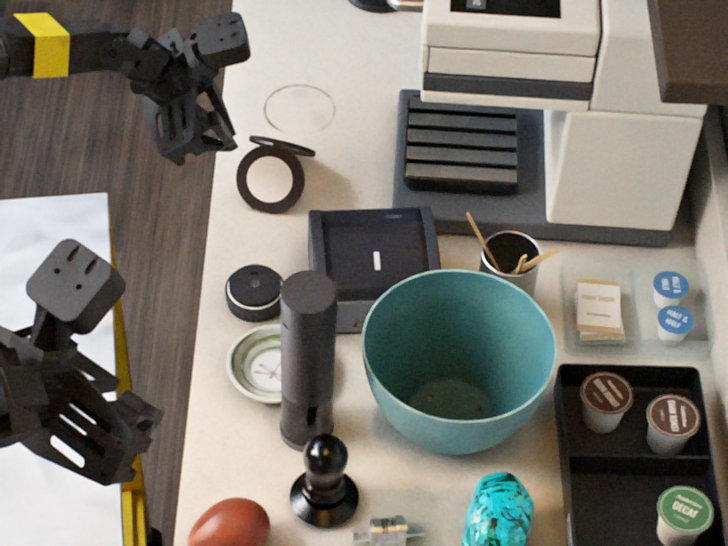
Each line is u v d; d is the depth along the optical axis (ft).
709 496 4.985
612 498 5.002
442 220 5.630
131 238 9.537
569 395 5.250
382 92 6.157
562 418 5.051
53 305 3.270
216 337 5.378
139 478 7.505
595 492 5.014
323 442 4.739
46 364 3.300
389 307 5.069
